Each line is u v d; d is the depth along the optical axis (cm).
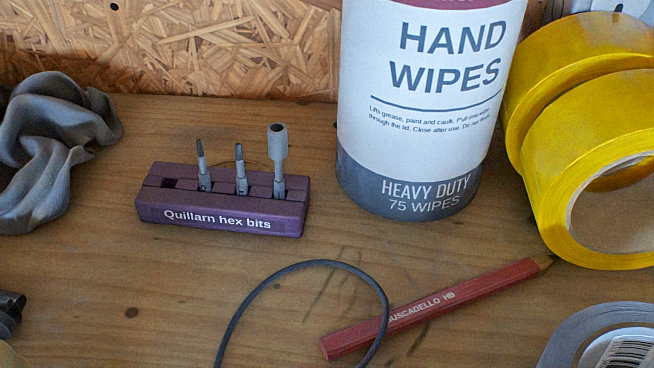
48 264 36.9
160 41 47.0
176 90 50.1
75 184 41.9
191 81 49.4
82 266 36.8
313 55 47.2
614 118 31.1
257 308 34.8
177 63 48.3
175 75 49.1
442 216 39.6
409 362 32.5
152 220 39.1
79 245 38.0
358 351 33.0
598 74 35.4
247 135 46.2
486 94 33.8
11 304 32.7
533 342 33.6
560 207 33.6
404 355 32.8
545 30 38.5
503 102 39.8
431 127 34.2
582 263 36.8
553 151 33.1
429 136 34.6
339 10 44.5
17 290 35.4
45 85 44.4
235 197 38.5
